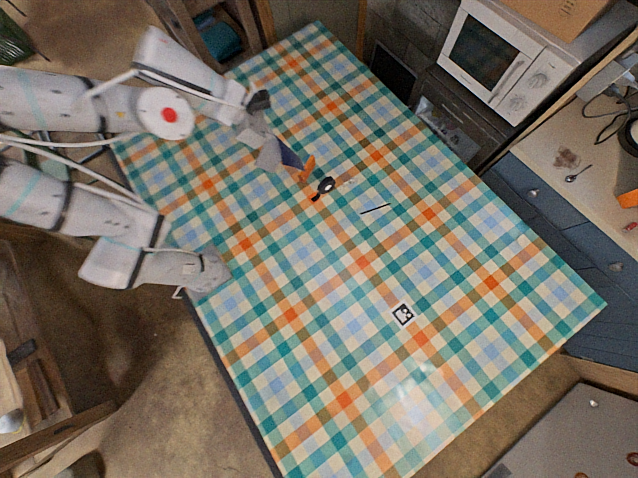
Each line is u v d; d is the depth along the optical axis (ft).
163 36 1.451
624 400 3.894
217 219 3.373
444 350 2.787
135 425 5.011
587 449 3.667
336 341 2.875
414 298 2.955
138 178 3.618
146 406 5.093
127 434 4.976
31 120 1.415
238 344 2.926
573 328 2.775
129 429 4.998
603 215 2.678
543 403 4.726
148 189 3.559
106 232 1.772
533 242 3.054
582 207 2.752
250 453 4.772
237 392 2.799
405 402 2.673
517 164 3.182
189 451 4.837
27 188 1.401
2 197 1.336
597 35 2.437
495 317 2.850
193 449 4.843
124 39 8.014
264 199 3.415
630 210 2.677
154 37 1.404
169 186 3.553
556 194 3.001
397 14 5.334
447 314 2.887
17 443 3.594
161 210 3.457
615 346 3.668
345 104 3.767
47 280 5.948
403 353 2.802
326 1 5.163
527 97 2.828
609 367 4.027
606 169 2.817
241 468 4.715
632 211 2.673
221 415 4.973
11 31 7.406
